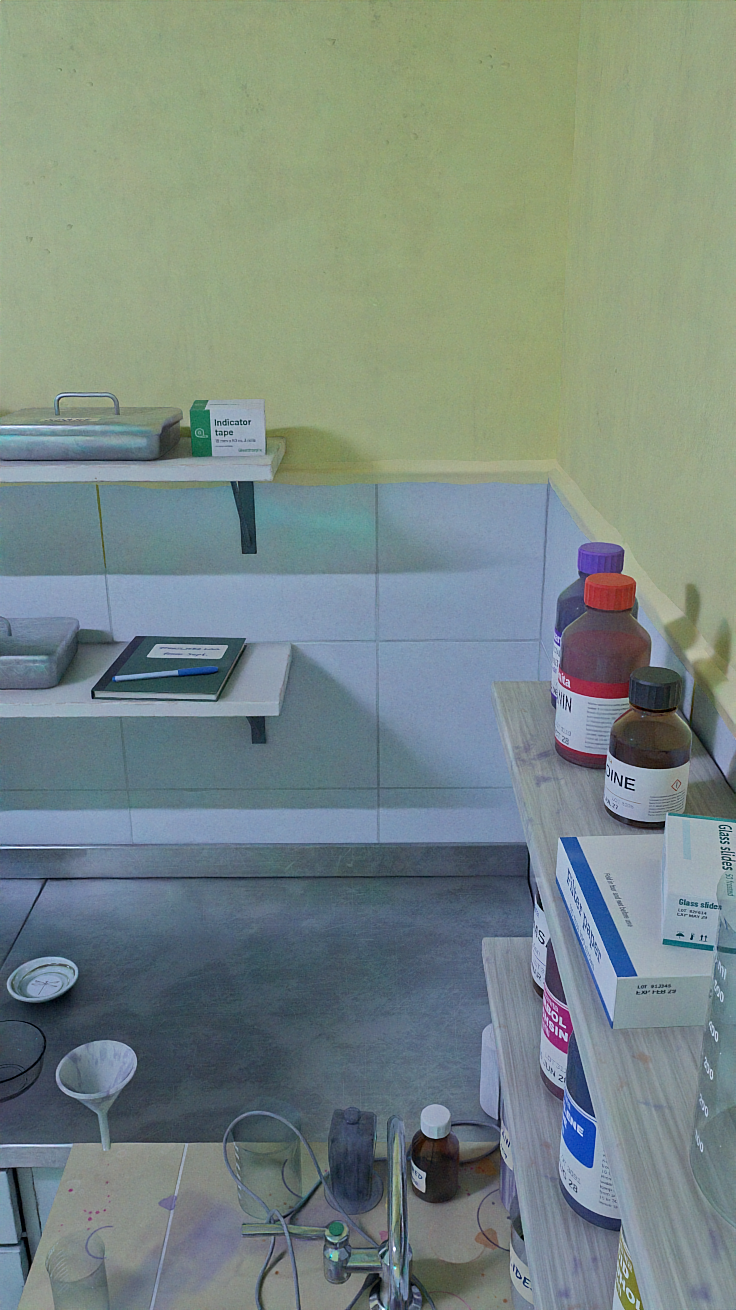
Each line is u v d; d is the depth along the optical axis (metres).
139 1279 1.062
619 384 1.145
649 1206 0.420
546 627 1.587
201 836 1.768
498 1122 1.276
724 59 0.795
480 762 1.717
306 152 1.409
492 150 1.407
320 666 1.658
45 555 1.595
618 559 0.818
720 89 0.804
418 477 1.550
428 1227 1.117
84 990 1.509
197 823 1.759
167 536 1.584
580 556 0.826
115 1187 1.167
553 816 0.708
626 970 0.509
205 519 1.575
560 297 1.473
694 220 0.873
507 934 1.625
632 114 1.078
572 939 0.582
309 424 1.535
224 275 1.462
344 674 1.663
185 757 1.715
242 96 1.385
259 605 1.623
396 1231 0.799
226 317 1.481
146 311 1.478
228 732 1.699
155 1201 1.149
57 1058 1.382
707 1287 0.387
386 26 1.357
